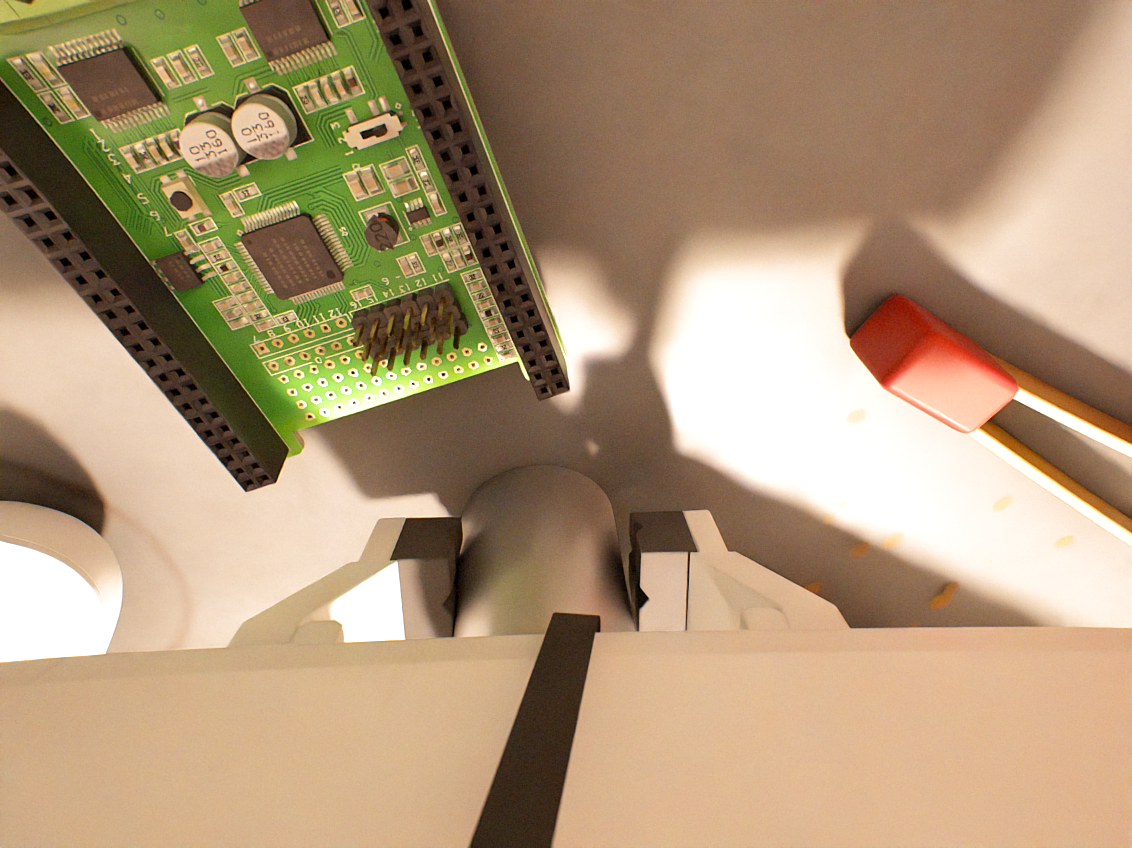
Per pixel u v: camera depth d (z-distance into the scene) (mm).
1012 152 112
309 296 104
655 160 108
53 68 86
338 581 110
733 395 135
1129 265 126
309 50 86
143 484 135
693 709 73
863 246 119
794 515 155
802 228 116
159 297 100
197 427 106
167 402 125
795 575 166
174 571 148
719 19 98
